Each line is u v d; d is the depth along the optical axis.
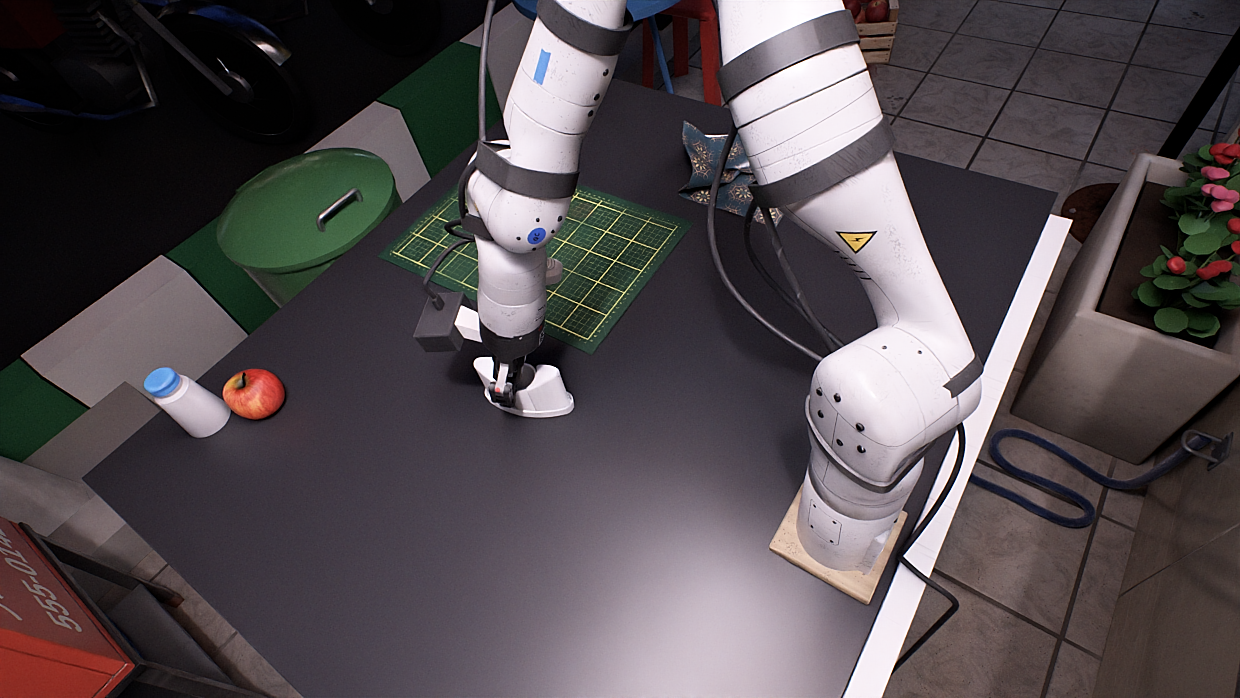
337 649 0.725
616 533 0.764
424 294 1.043
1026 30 2.619
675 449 0.820
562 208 0.572
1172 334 1.315
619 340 0.937
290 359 0.995
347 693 0.697
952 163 2.212
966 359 0.460
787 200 0.440
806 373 0.863
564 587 0.734
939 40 2.656
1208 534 1.120
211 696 1.245
